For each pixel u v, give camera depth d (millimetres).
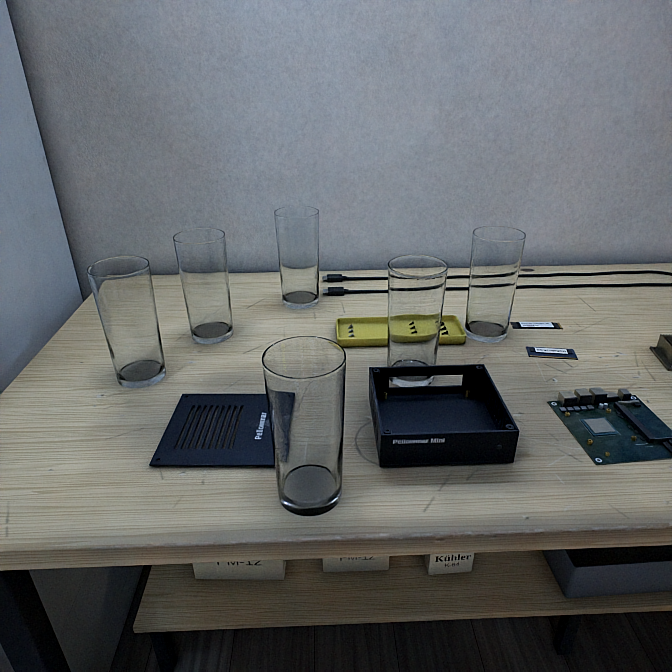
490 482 572
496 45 939
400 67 950
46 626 680
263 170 1025
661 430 643
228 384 743
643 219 1100
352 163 1025
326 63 943
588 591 1152
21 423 670
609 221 1099
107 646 1205
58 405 703
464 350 819
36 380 757
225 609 1147
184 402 696
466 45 938
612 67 963
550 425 657
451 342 831
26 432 655
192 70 940
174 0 890
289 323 905
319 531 517
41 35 907
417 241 1104
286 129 992
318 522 526
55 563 513
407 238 1100
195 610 1146
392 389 704
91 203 1043
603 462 595
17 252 887
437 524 523
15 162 889
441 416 665
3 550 502
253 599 1167
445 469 590
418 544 519
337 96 969
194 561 518
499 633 1280
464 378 700
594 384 734
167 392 727
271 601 1162
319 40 926
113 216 1056
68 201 1039
